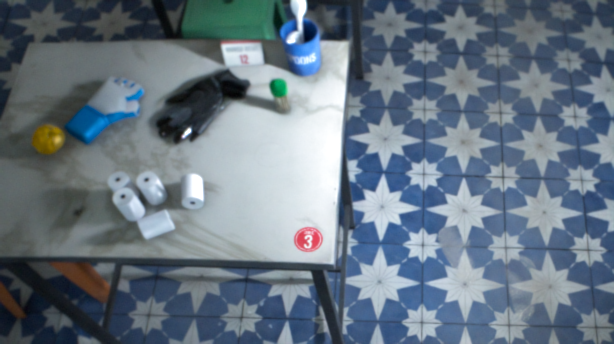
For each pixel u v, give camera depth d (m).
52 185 1.182
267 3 1.787
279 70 1.317
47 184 1.183
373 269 1.978
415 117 2.213
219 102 1.254
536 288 1.986
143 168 1.206
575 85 2.314
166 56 1.319
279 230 1.172
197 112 1.242
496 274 1.997
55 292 1.410
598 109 2.277
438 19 2.401
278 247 1.159
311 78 1.314
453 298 1.956
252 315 1.894
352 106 2.216
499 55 2.348
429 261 2.001
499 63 2.332
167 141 1.233
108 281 1.908
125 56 1.315
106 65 1.303
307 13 2.376
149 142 1.230
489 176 2.138
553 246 2.048
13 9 2.320
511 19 2.426
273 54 1.333
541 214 2.092
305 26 1.268
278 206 1.191
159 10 1.929
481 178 2.133
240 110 1.271
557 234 2.066
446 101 2.248
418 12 2.410
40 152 1.179
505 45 2.369
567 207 2.109
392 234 2.030
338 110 1.286
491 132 2.208
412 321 1.918
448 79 2.288
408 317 1.922
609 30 2.440
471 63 2.324
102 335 1.662
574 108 2.273
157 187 1.140
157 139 1.234
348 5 2.225
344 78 1.319
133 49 1.324
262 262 1.148
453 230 2.049
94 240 1.142
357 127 2.181
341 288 1.781
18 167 1.195
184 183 1.153
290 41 1.205
